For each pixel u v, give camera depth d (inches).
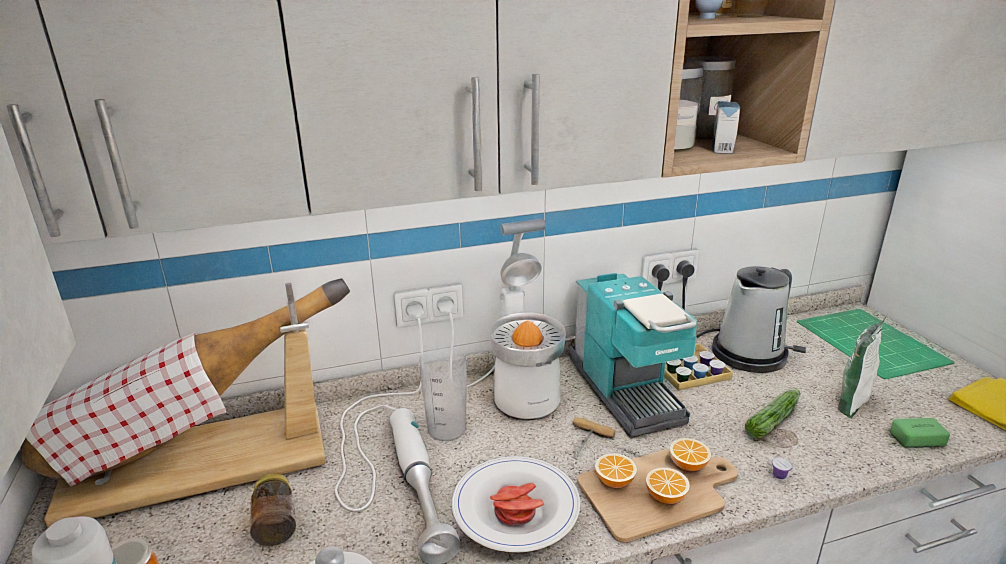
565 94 40.02
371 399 58.29
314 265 53.15
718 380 59.91
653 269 63.33
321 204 38.19
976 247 61.05
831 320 70.09
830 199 67.30
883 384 59.35
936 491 53.63
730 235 65.15
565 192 57.47
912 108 48.86
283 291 53.26
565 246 59.77
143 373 44.83
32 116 32.03
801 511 46.16
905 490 52.12
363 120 36.96
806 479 48.41
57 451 44.03
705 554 47.41
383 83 36.46
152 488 46.68
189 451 50.29
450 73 37.37
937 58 47.65
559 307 62.37
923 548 53.50
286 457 49.51
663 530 44.11
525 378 53.25
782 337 61.13
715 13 46.08
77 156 33.33
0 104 31.43
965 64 48.69
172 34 32.42
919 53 46.97
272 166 36.47
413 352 59.43
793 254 68.80
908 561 56.99
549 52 38.63
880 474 48.78
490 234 56.89
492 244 57.38
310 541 43.70
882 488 48.13
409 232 54.50
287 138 36.10
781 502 46.34
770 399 57.50
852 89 46.46
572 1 37.81
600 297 54.66
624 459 47.86
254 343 47.02
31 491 47.38
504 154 40.40
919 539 56.01
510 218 56.85
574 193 57.78
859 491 47.37
